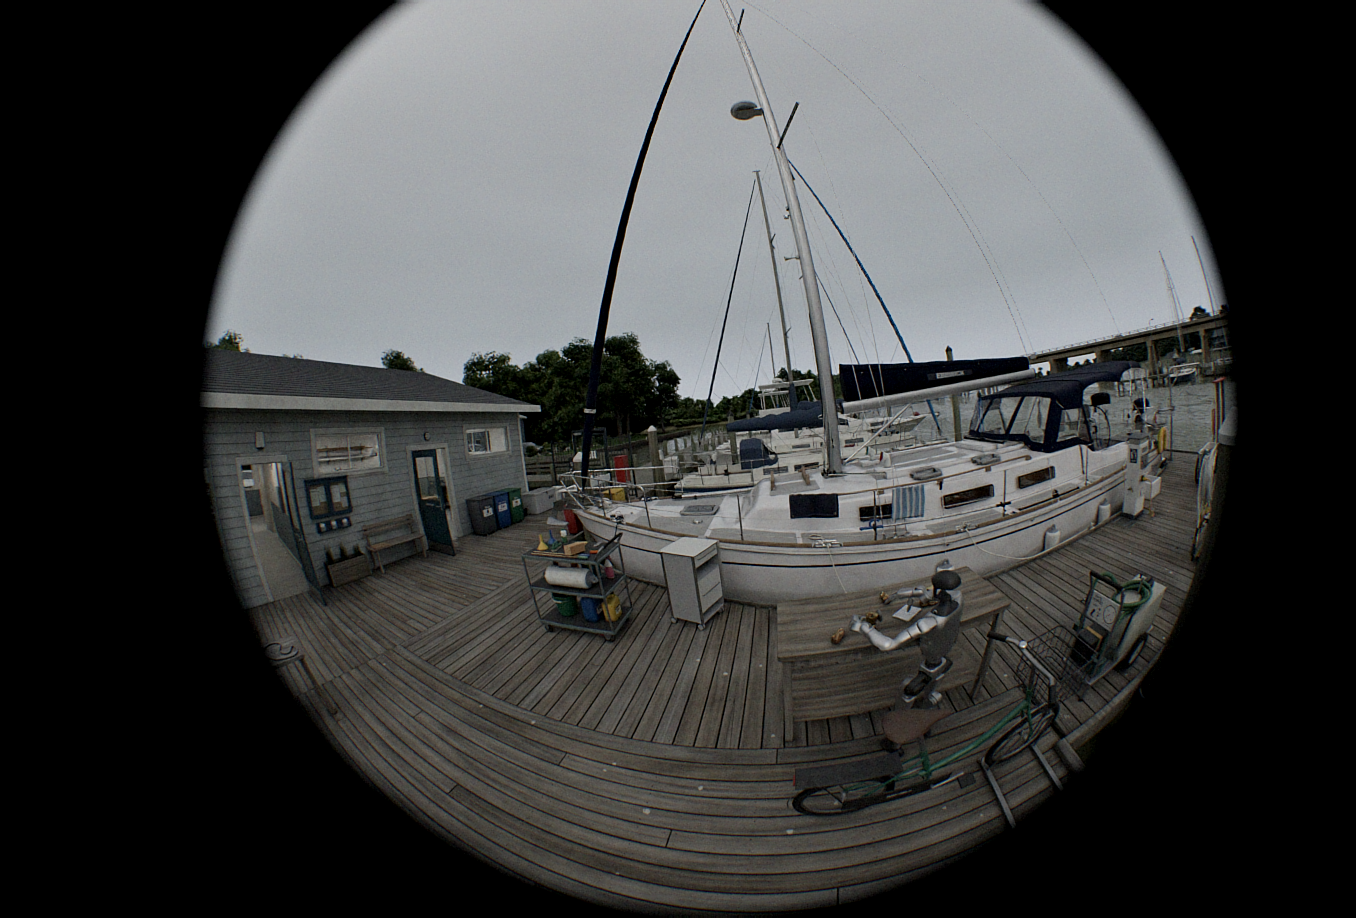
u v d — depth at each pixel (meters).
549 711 1.719
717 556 3.403
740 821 0.819
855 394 5.115
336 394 3.364
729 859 0.532
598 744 1.441
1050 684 0.506
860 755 1.181
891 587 1.926
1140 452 2.019
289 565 2.187
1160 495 1.898
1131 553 1.526
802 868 0.407
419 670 1.688
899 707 1.162
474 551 5.289
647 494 10.588
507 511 7.229
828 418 5.193
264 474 3.151
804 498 3.684
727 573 4.010
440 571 4.126
